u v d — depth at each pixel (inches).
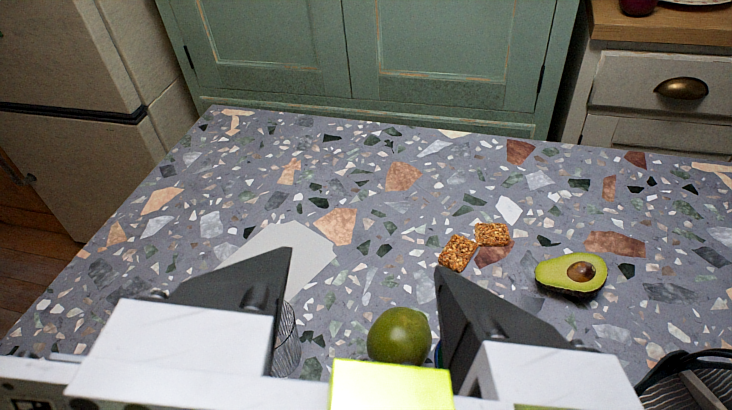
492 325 6.18
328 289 28.91
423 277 28.96
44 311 29.46
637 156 35.10
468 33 39.35
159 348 4.64
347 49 43.01
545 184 33.80
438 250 30.36
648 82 38.89
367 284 28.94
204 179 37.34
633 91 39.77
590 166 34.75
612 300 26.74
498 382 4.98
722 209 30.79
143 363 4.48
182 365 4.53
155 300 5.27
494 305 6.66
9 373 4.57
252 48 46.11
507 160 35.97
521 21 37.11
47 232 76.06
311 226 32.77
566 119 44.04
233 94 50.41
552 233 30.57
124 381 4.25
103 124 49.84
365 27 41.00
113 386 4.19
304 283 29.30
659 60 37.41
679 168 33.83
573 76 43.25
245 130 41.65
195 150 40.17
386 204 33.69
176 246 32.48
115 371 4.32
